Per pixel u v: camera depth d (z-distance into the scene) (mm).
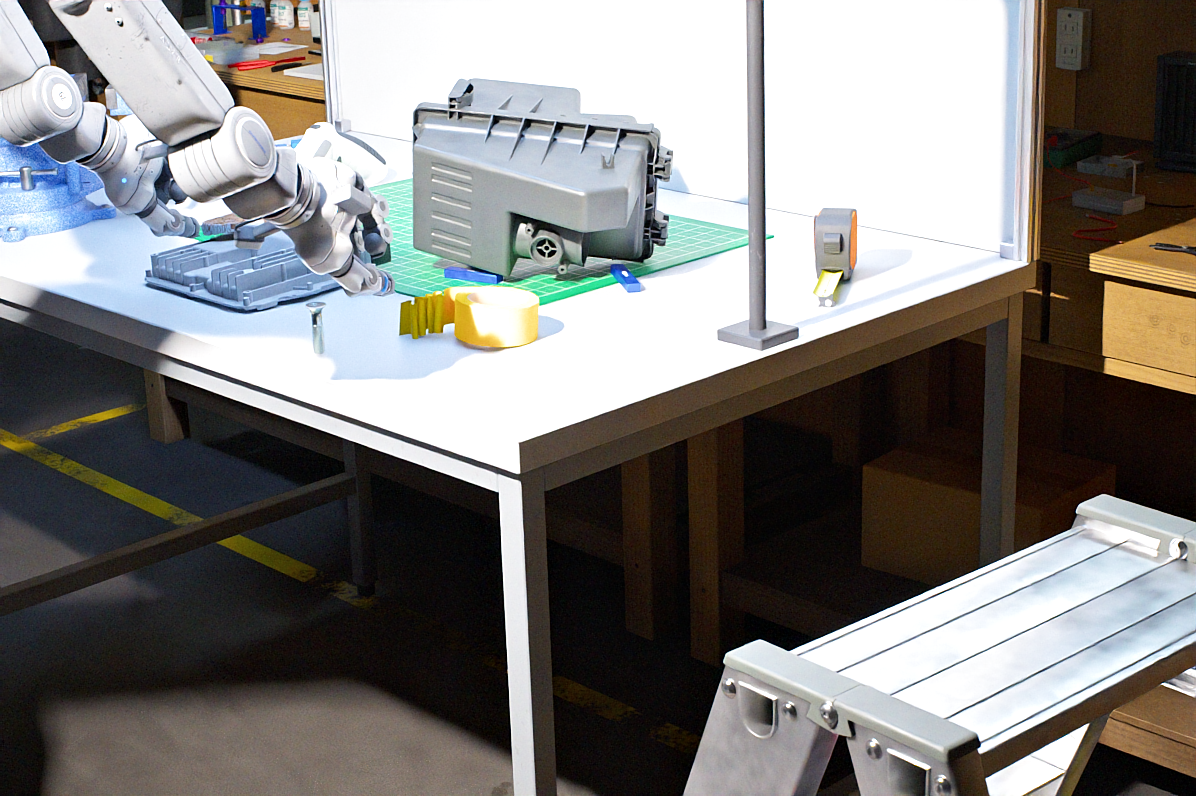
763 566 3111
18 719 3051
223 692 3121
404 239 2531
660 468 3175
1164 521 1616
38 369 4714
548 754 1967
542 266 2389
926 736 1295
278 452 4132
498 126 2330
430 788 2825
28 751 2954
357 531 3409
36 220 2634
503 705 3056
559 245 2274
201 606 3427
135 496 3920
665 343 2100
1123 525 1627
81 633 3337
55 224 2640
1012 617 1502
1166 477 3178
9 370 4714
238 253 2384
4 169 2645
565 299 2266
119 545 3690
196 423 4317
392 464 3654
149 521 3797
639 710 3028
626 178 2235
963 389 3426
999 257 2382
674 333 2132
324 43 3184
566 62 2839
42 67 2076
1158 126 2862
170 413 4185
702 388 1997
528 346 2105
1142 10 3005
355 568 3440
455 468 1925
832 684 1369
